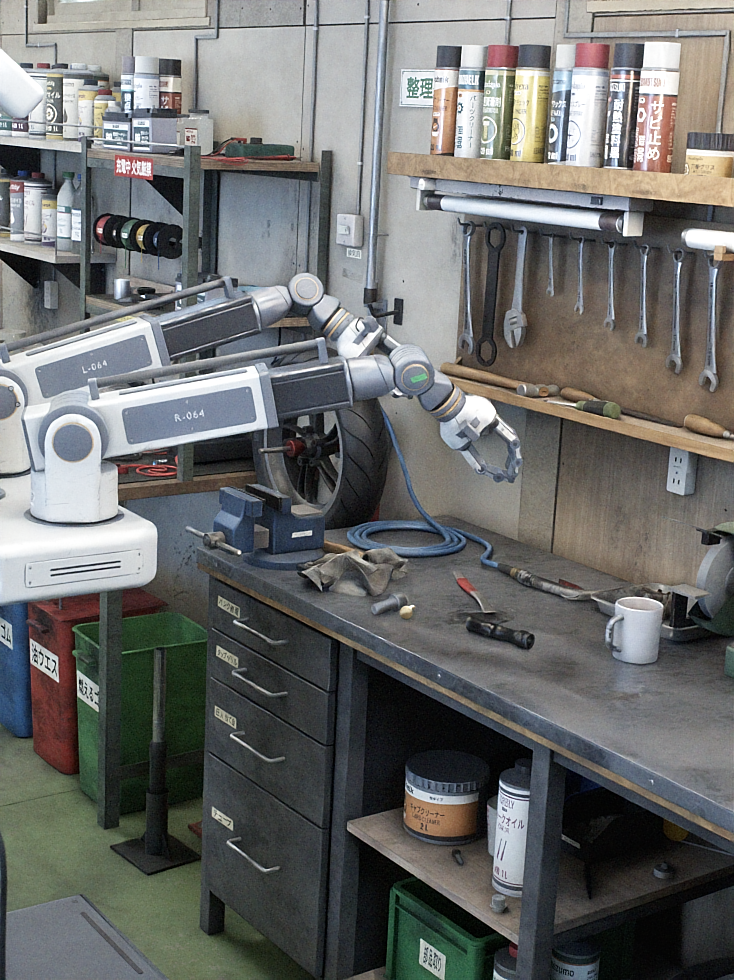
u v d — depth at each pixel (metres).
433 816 2.804
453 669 2.555
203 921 3.377
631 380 3.025
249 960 3.277
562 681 2.525
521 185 2.936
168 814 3.936
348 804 2.885
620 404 3.055
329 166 3.800
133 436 2.344
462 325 3.426
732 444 2.766
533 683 2.510
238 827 3.179
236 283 3.774
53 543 2.256
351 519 3.467
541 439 3.281
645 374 2.993
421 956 2.896
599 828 2.855
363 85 3.665
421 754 2.904
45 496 2.305
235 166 3.654
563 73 2.935
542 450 3.281
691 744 2.291
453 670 2.551
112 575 2.313
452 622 2.795
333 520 3.474
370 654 2.726
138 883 3.579
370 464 3.404
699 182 2.582
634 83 2.782
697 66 2.849
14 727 4.365
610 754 2.253
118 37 4.634
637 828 2.819
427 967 2.884
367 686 2.852
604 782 2.321
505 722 2.443
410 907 2.911
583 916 2.589
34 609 4.147
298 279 2.792
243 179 4.147
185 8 4.370
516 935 2.517
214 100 4.230
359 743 2.870
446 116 3.221
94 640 4.019
